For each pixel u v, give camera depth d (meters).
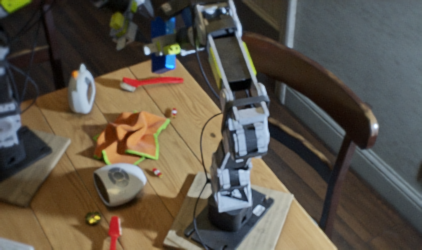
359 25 2.743
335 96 2.081
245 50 1.603
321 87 2.116
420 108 2.636
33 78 3.458
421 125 2.666
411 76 2.611
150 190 1.976
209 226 1.866
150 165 2.038
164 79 2.251
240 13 3.618
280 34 3.180
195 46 1.701
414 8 2.468
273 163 3.115
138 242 1.858
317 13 2.929
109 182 1.925
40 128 2.128
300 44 3.110
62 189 1.972
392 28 2.598
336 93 2.074
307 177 3.065
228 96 1.526
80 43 3.642
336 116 2.098
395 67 2.665
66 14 3.804
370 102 2.865
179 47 1.803
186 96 2.232
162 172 2.021
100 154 2.058
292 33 3.116
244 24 3.627
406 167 2.830
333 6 2.828
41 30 3.710
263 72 2.243
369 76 2.809
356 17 2.740
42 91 3.397
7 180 1.970
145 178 2.005
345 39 2.845
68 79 3.456
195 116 2.173
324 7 2.877
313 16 2.959
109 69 3.510
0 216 1.905
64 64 3.530
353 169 3.100
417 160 2.759
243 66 1.580
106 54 3.586
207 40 1.633
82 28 3.725
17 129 2.088
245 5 3.552
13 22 3.753
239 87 1.592
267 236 1.860
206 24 1.626
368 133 1.981
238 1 3.591
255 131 1.554
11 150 1.961
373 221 2.912
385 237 2.858
